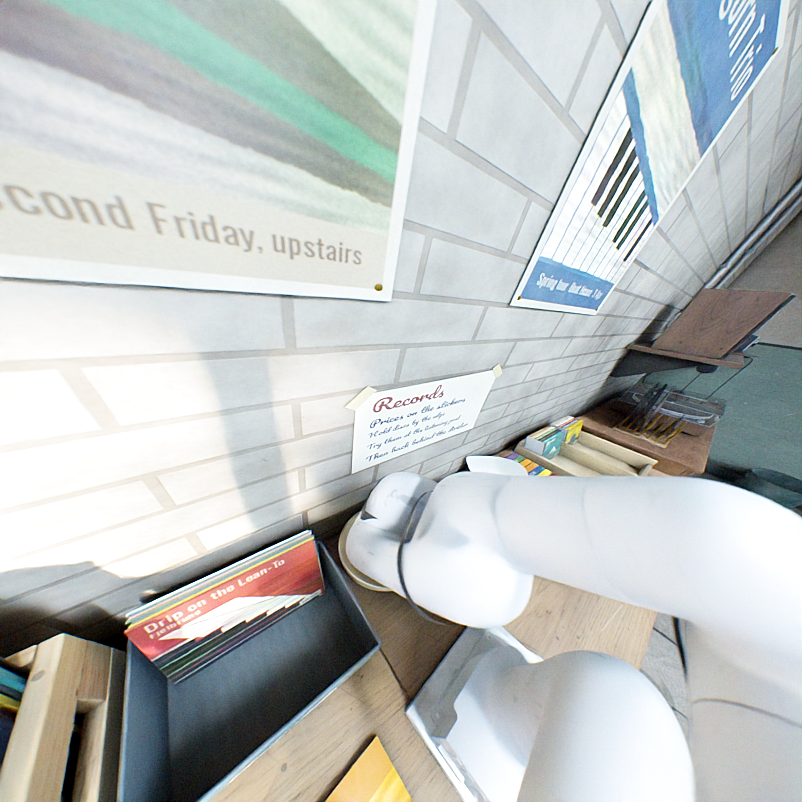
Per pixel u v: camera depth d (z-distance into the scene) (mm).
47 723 175
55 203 114
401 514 236
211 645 316
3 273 118
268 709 298
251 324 193
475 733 260
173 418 203
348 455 376
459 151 201
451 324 324
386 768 268
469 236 256
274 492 332
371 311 246
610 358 967
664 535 105
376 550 199
